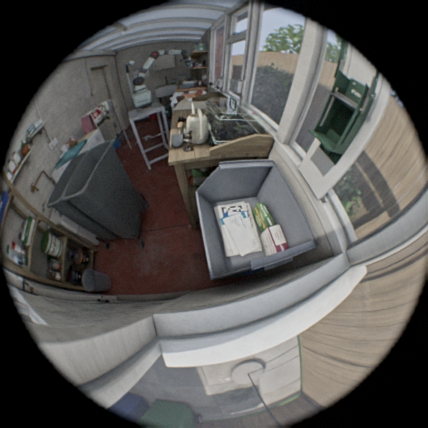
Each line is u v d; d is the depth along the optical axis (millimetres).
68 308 234
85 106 855
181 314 217
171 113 2805
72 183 503
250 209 756
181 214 1391
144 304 781
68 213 555
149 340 156
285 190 518
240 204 770
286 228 556
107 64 726
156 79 1880
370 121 93
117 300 903
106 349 62
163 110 1117
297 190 476
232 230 687
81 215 643
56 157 637
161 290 1026
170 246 1225
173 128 702
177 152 571
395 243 98
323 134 249
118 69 1155
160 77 1865
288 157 481
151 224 1321
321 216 371
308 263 453
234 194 750
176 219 1361
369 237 206
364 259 204
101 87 1105
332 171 279
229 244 655
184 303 339
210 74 1246
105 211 668
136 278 1052
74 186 525
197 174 886
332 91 126
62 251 610
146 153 1909
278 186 564
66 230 712
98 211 631
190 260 1173
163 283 1058
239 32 277
